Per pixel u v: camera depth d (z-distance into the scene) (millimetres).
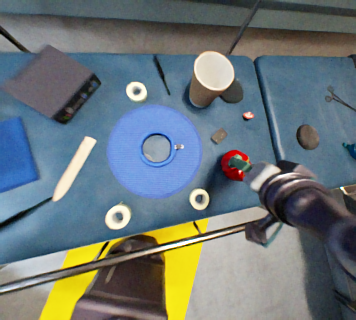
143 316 248
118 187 316
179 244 325
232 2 393
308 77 472
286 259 1173
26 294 847
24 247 271
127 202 315
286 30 532
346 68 513
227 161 313
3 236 268
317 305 1160
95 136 324
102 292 263
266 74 445
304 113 445
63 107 285
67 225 289
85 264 292
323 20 492
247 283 1087
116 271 319
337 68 505
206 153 366
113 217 293
